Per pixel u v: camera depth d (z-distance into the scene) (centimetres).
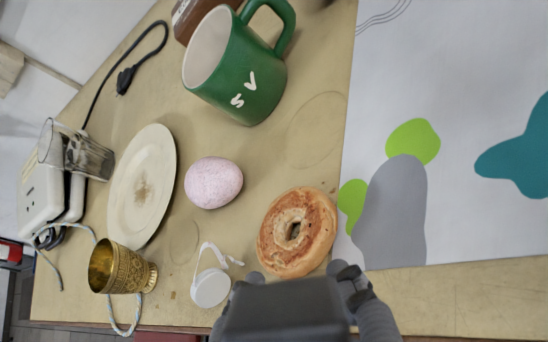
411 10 31.8
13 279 403.5
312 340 9.0
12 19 74.6
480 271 26.5
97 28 74.5
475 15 28.1
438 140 29.2
